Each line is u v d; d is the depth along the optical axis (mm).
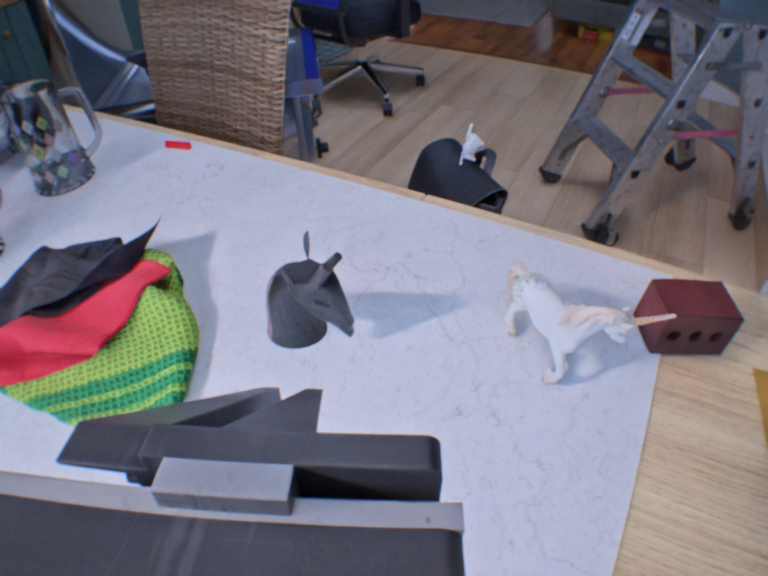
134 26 2416
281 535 74
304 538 73
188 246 581
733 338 454
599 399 411
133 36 2434
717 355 440
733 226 1742
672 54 1696
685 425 389
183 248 578
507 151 2203
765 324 464
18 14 1874
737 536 319
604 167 2091
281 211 626
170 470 78
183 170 714
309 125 1596
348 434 85
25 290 517
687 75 1323
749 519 327
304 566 70
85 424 90
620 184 1560
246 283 530
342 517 77
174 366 428
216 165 719
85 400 409
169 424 93
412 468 79
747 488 345
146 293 466
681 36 1631
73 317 469
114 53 1642
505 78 2850
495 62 3054
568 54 3172
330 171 696
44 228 623
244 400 141
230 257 563
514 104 2575
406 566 70
